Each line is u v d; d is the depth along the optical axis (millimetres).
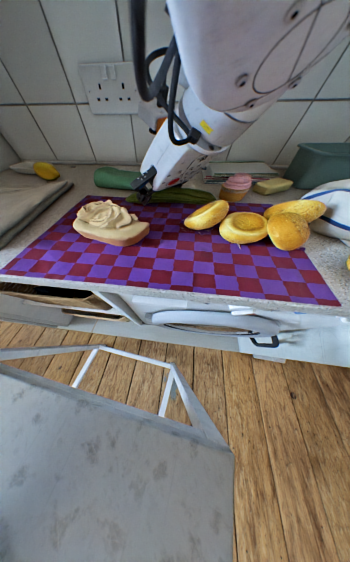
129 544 127
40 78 363
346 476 585
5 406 186
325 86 325
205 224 220
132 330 964
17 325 996
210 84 62
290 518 528
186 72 62
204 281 187
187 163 186
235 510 540
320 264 205
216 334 680
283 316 365
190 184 401
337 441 644
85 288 204
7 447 164
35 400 189
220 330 664
